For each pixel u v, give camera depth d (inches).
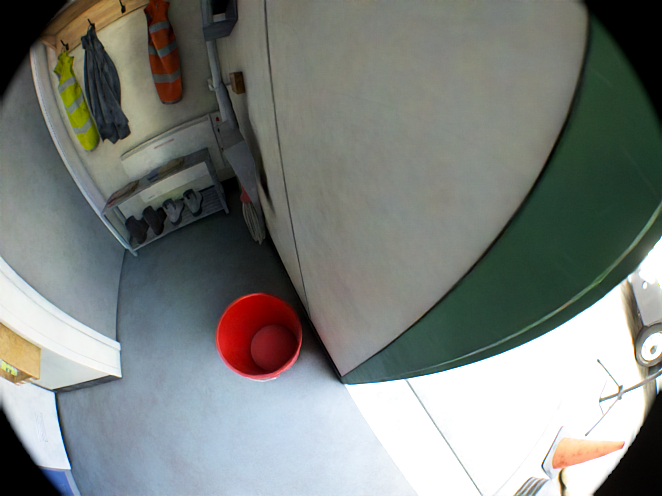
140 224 40.53
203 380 26.06
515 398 21.07
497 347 2.66
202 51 25.44
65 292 16.13
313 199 7.87
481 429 19.34
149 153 33.75
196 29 20.20
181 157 37.02
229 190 56.30
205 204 49.27
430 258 3.32
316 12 2.47
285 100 6.30
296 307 34.98
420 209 3.12
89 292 23.42
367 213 4.72
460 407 22.83
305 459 19.54
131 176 34.19
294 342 30.92
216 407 23.56
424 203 2.98
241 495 14.03
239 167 15.29
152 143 32.63
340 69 3.11
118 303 32.64
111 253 35.25
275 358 29.22
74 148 19.28
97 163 27.19
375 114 3.03
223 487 14.44
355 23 2.05
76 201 22.59
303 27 3.14
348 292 8.32
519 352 26.57
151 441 16.52
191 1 13.39
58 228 16.35
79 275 21.39
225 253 42.04
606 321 22.03
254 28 5.61
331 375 27.99
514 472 10.61
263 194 24.73
